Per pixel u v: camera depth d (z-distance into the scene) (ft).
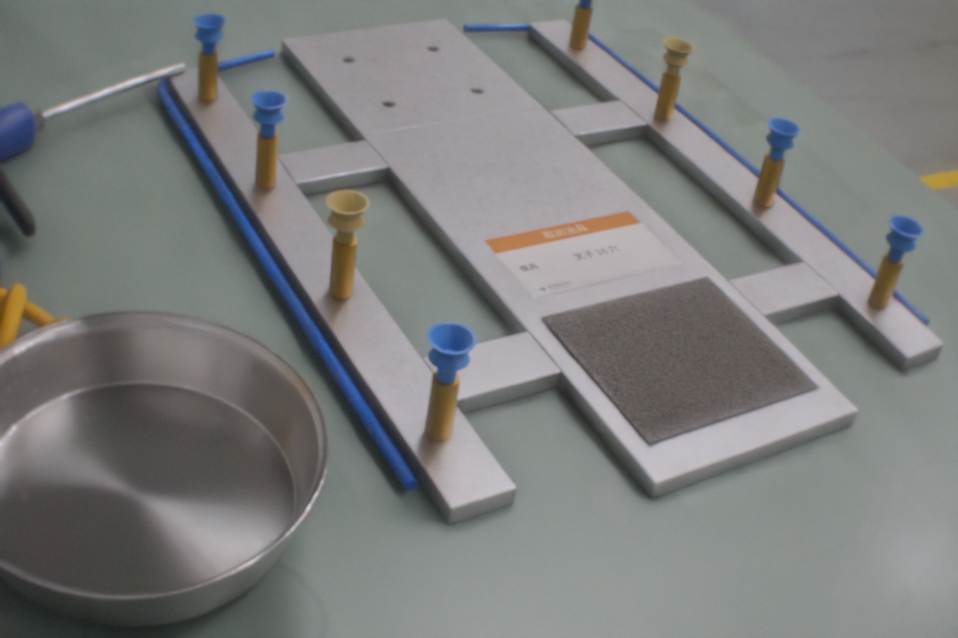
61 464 1.514
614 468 1.706
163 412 1.616
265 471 1.559
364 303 1.868
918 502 1.724
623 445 1.699
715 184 2.298
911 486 1.749
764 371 1.857
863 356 1.984
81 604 1.284
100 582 1.379
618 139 2.430
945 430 1.861
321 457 1.465
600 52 2.676
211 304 1.871
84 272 1.891
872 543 1.648
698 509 1.662
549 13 2.889
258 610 1.433
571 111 2.437
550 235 2.075
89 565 1.396
